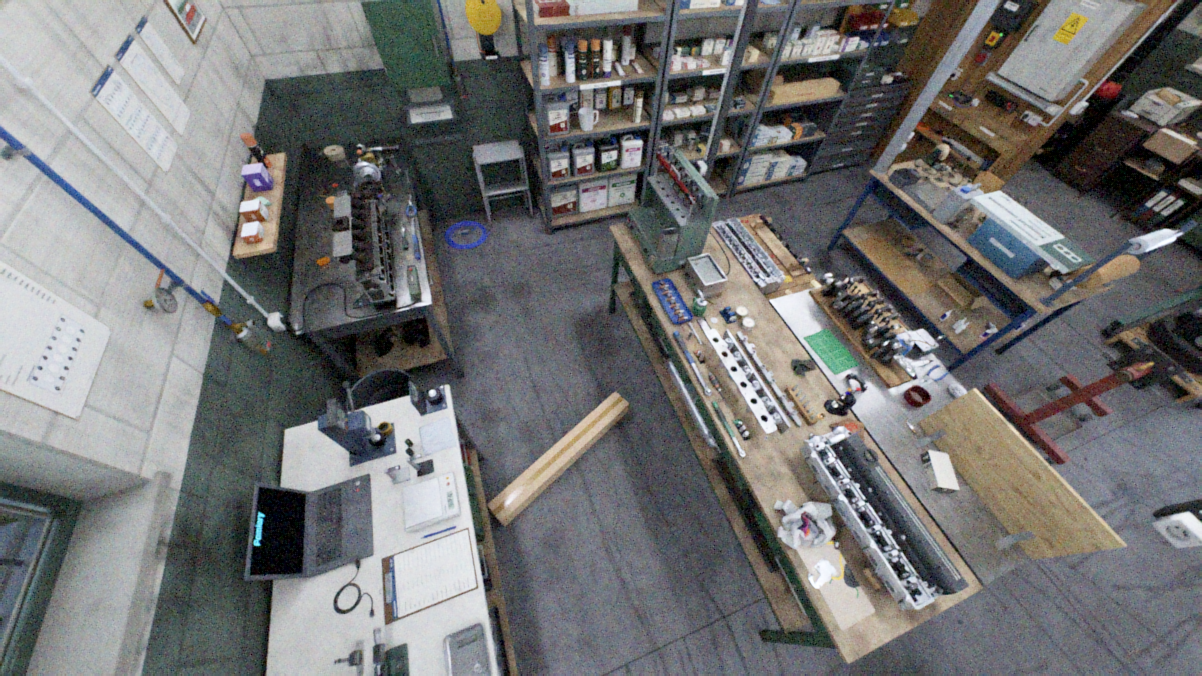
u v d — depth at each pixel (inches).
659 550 96.32
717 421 78.25
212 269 66.53
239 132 87.05
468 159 143.52
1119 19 113.43
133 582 40.84
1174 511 41.96
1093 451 116.17
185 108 70.81
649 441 111.52
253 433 65.39
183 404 53.59
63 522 42.45
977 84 151.76
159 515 45.26
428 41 105.59
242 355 68.03
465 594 59.79
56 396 39.12
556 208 153.21
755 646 86.72
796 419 78.34
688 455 109.80
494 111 133.99
